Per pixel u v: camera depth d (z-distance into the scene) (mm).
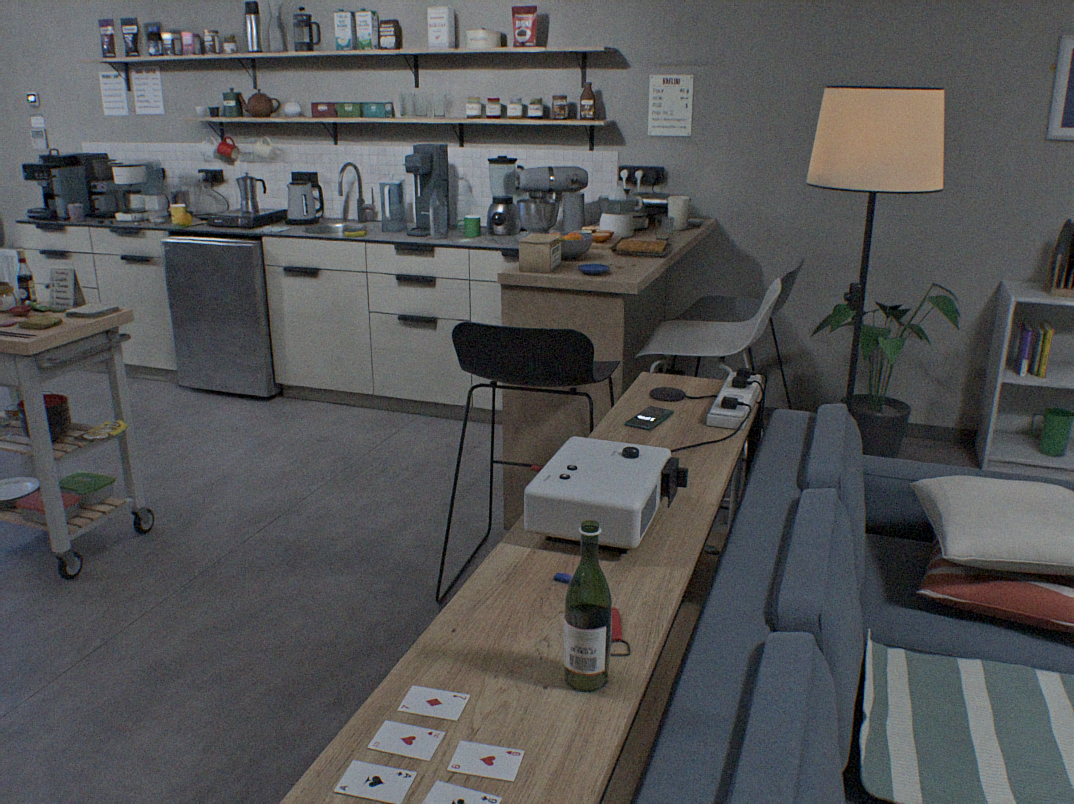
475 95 4675
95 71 5422
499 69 4591
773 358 4575
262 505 3754
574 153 4588
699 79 4283
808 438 2378
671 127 4391
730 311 3797
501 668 1382
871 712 1797
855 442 2314
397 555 3362
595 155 4555
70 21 5374
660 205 4199
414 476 4031
